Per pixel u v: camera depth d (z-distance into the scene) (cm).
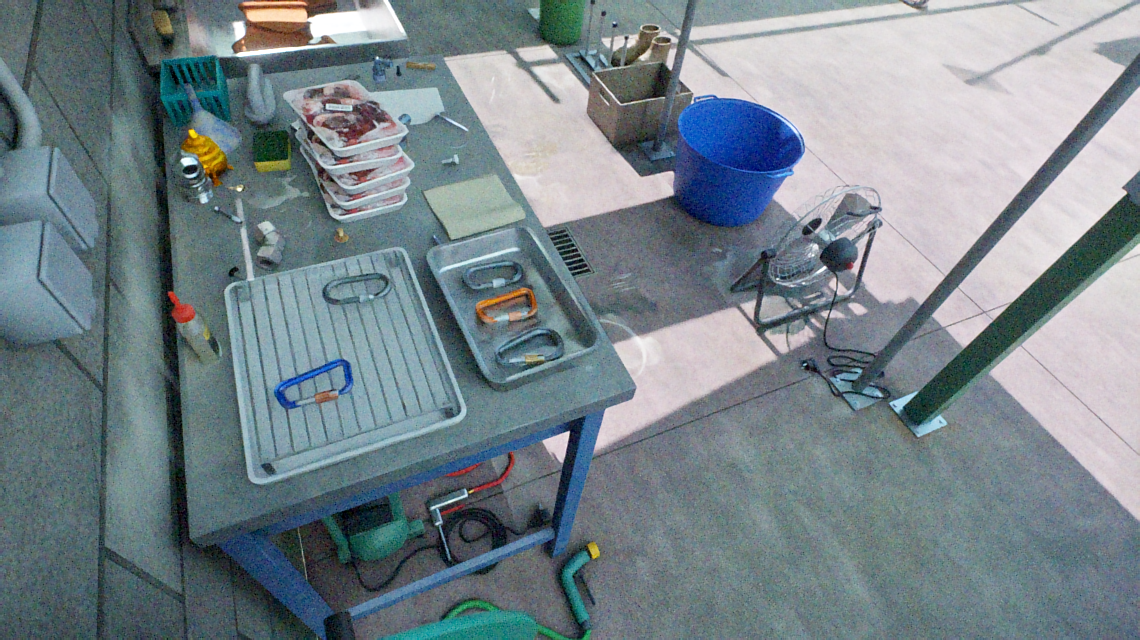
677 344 211.6
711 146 271.6
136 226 99.1
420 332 97.2
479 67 316.7
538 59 327.9
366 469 82.1
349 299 94.1
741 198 238.4
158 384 88.2
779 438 191.5
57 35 88.4
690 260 239.3
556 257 111.4
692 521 171.4
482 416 89.0
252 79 123.6
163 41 144.8
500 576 156.9
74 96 88.1
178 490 84.0
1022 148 318.3
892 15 412.6
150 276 98.8
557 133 285.6
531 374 88.7
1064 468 194.7
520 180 260.7
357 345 94.4
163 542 74.3
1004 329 163.1
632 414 191.8
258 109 123.5
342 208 110.4
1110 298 249.4
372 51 156.3
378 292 95.6
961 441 197.5
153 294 97.7
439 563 157.5
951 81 359.0
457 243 104.2
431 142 129.9
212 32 204.4
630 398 97.2
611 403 95.7
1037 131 331.2
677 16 378.8
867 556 169.9
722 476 181.2
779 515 175.1
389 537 143.4
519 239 109.8
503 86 307.2
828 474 185.1
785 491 180.1
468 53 324.7
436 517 162.8
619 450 183.3
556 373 95.1
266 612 108.9
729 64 345.5
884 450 192.4
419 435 85.3
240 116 129.1
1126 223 131.8
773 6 402.8
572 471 117.5
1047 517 183.0
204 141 110.4
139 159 112.1
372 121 104.3
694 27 371.3
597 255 236.0
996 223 146.4
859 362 214.5
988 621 161.8
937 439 197.1
